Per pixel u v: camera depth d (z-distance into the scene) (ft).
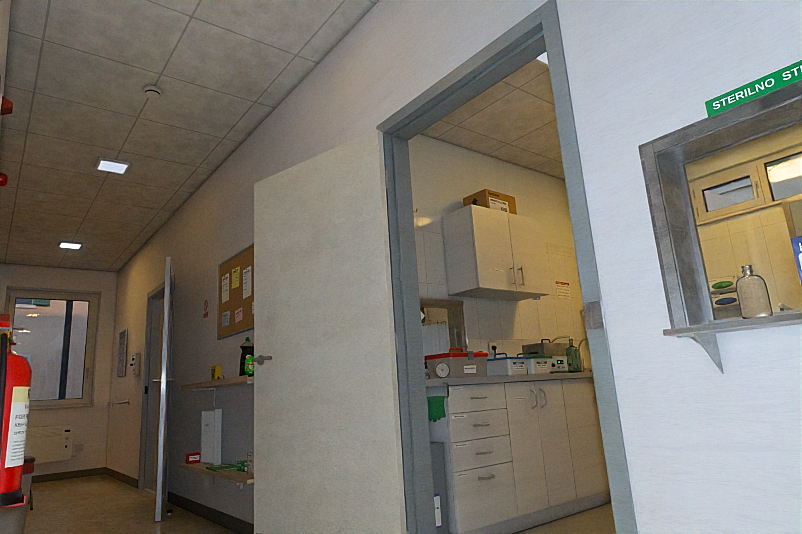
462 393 9.834
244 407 11.791
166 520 13.125
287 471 8.311
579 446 11.590
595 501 11.818
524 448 10.519
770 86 4.132
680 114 4.688
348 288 8.086
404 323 7.711
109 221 18.516
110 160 13.881
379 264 7.774
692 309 4.561
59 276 23.928
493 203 13.348
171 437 15.979
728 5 4.453
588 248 5.257
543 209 16.215
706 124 4.489
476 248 12.350
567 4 5.779
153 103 11.474
